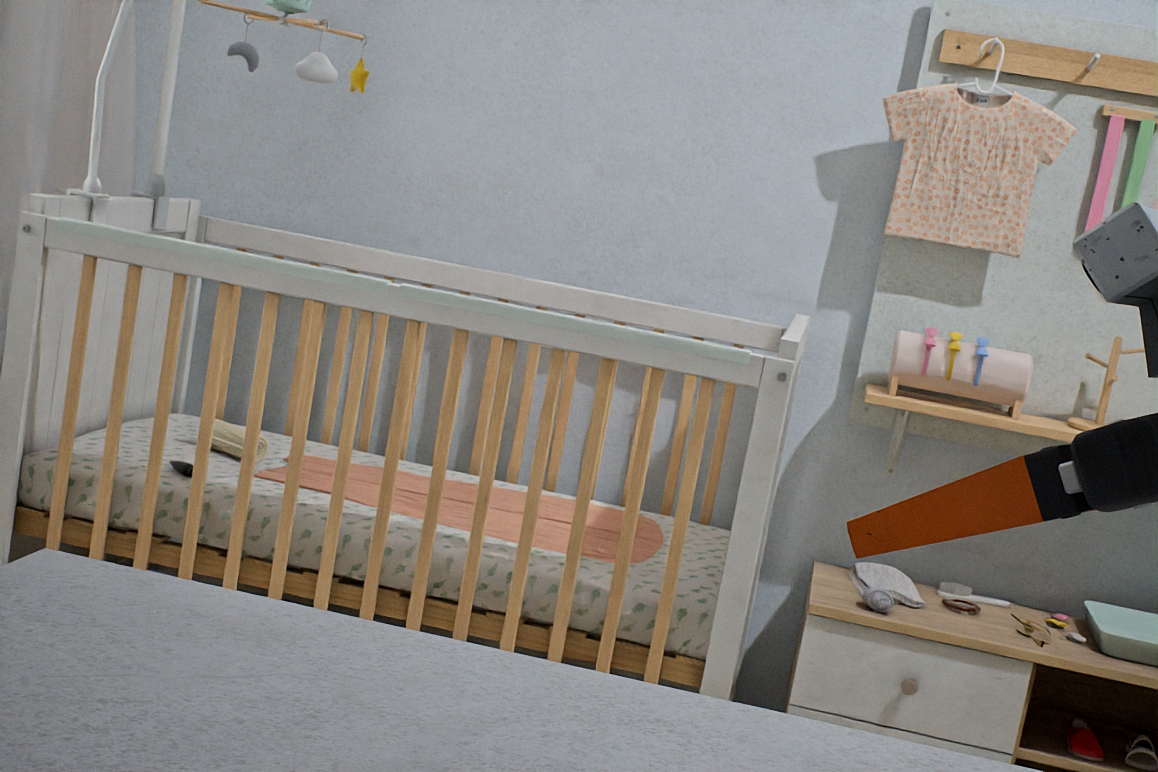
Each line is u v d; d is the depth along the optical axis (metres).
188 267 2.517
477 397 3.212
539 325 2.429
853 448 3.092
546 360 3.178
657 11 3.061
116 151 3.285
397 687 1.201
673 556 2.439
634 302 3.047
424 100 3.160
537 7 3.100
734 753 1.189
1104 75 2.880
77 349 2.571
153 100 3.259
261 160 3.233
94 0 2.895
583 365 3.166
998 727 2.745
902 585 2.949
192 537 2.574
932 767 1.237
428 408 3.232
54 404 2.754
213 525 2.587
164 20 3.235
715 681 2.445
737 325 3.018
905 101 2.895
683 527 2.431
